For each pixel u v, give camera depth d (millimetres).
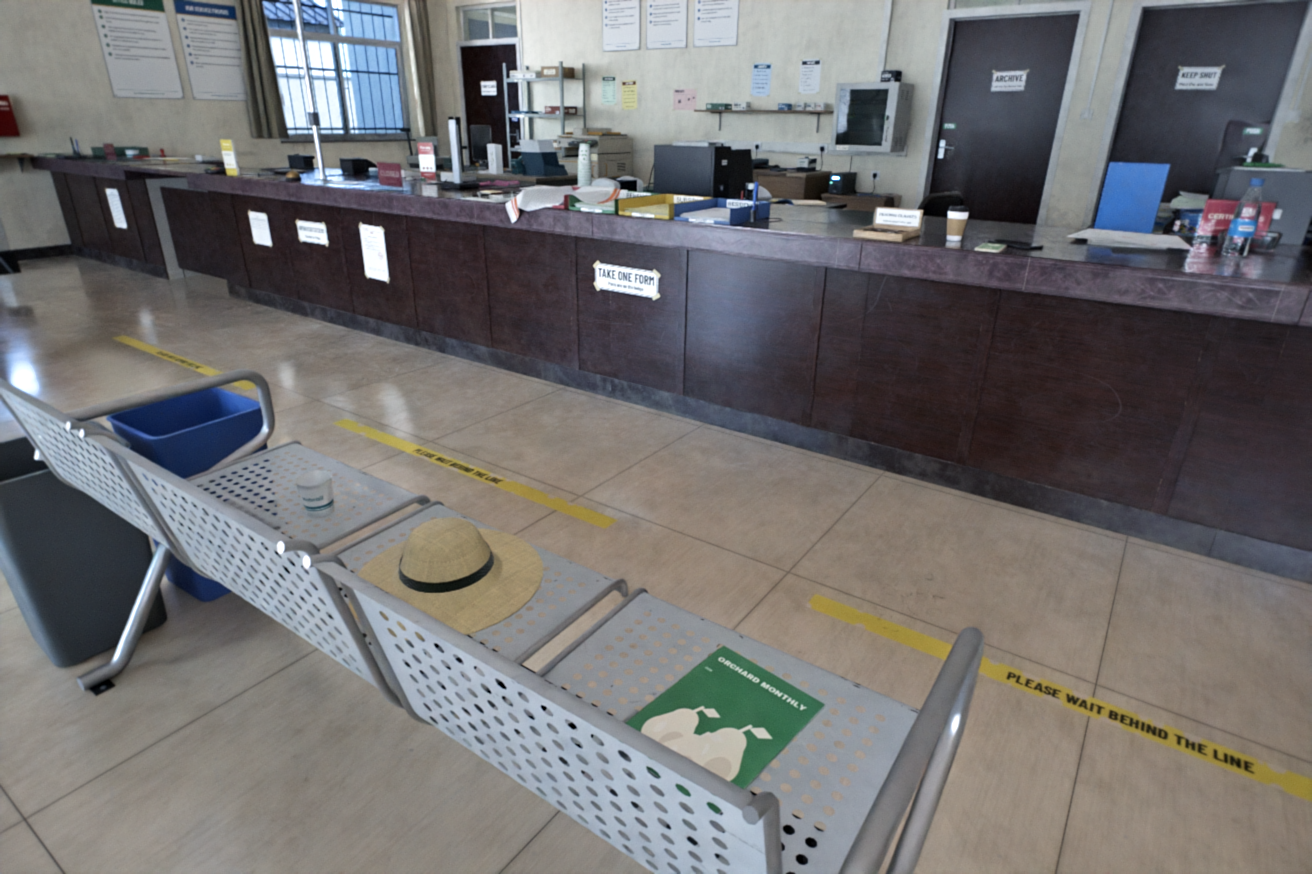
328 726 1600
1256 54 5357
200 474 1746
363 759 1519
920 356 2598
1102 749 1569
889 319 2620
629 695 1101
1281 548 2159
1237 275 1958
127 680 1722
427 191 3846
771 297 2859
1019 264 2220
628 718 1069
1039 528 2425
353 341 4325
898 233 2456
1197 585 2135
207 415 2111
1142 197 3356
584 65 8451
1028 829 1389
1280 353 2025
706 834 610
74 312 4864
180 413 2049
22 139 6334
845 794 943
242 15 7415
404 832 1366
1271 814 1426
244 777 1474
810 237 2568
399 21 8963
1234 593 2101
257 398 3439
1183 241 2430
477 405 3392
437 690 822
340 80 8550
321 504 1562
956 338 2508
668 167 3831
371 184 4193
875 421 2773
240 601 2006
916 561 2233
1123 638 1910
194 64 7244
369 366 3898
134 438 1838
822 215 3079
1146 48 5699
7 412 3239
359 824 1380
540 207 3232
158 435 2012
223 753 1529
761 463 2857
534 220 3279
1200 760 1545
